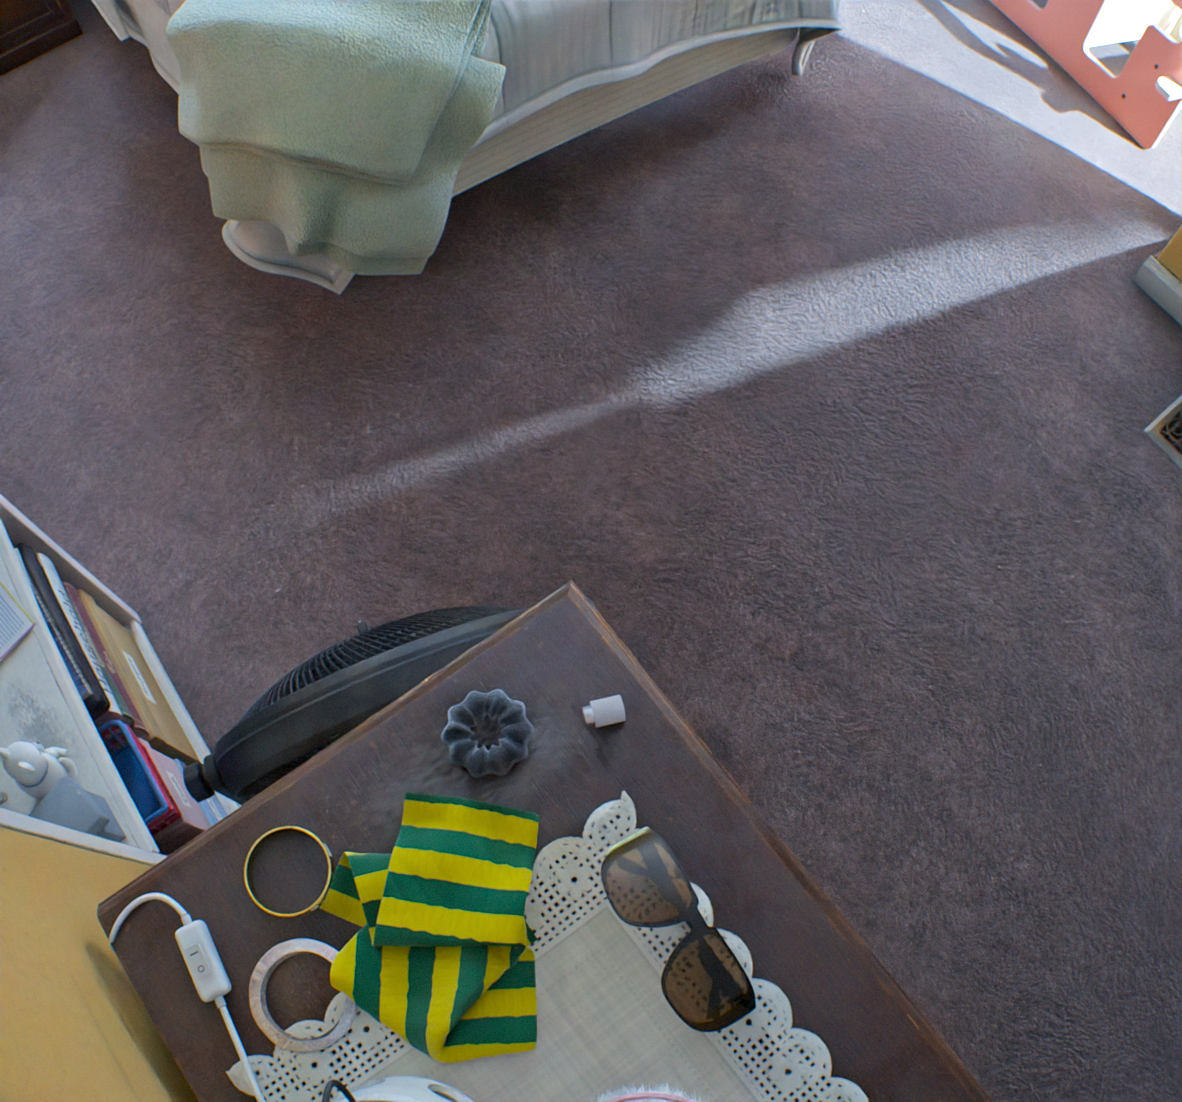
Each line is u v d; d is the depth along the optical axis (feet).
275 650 4.988
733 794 2.184
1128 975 4.284
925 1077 1.901
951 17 7.573
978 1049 4.159
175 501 5.362
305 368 5.760
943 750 4.795
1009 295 6.115
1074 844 4.577
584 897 2.069
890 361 5.836
